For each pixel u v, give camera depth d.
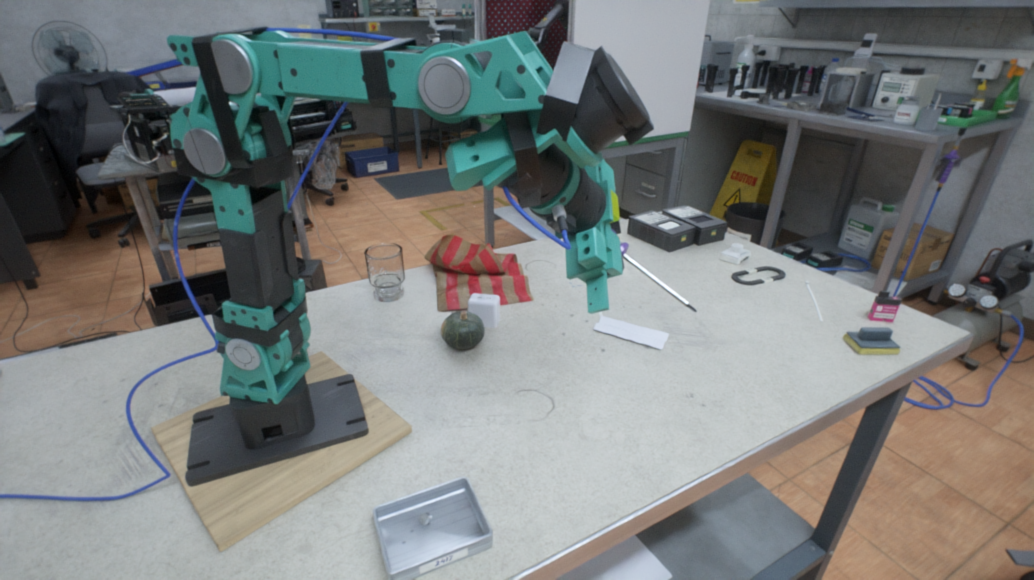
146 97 2.040
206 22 4.182
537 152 0.404
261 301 0.546
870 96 2.581
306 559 0.536
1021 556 1.207
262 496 0.590
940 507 1.522
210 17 4.181
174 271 2.827
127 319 2.490
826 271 2.469
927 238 2.326
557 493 0.606
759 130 3.129
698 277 1.082
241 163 0.467
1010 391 1.971
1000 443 1.740
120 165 2.174
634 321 0.934
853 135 2.133
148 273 2.923
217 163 0.470
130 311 2.556
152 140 2.128
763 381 0.782
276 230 0.551
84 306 2.603
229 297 2.656
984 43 2.171
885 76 2.231
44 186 3.217
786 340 0.876
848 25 2.603
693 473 0.630
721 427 0.698
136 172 2.111
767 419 0.710
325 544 0.551
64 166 3.314
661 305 0.982
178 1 4.046
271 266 0.554
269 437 0.657
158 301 2.486
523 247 1.224
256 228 0.517
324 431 0.665
